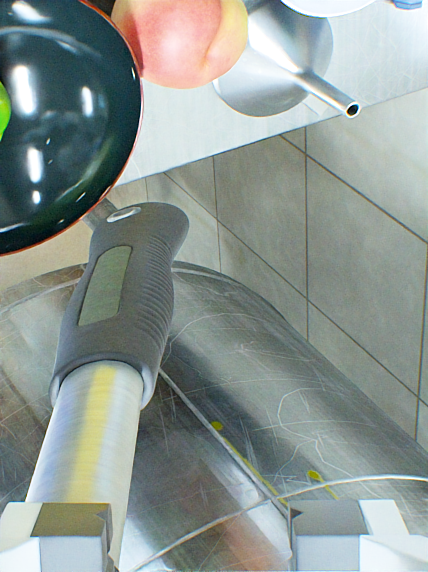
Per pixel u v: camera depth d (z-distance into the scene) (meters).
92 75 0.754
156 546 0.811
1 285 1.975
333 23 0.869
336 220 1.272
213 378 0.937
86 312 0.347
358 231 1.240
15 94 0.769
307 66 0.827
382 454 0.898
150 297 0.354
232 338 0.996
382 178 1.162
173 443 0.877
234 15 0.750
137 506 0.840
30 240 0.768
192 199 1.597
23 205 0.780
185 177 1.591
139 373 0.312
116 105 0.758
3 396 0.959
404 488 0.860
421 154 1.089
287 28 0.828
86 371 0.306
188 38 0.734
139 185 1.754
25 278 1.988
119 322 0.331
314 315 1.400
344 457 0.874
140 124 0.748
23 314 1.019
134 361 0.310
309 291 1.389
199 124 0.869
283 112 0.895
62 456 0.259
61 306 1.019
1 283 1.973
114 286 0.362
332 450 0.879
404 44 0.908
